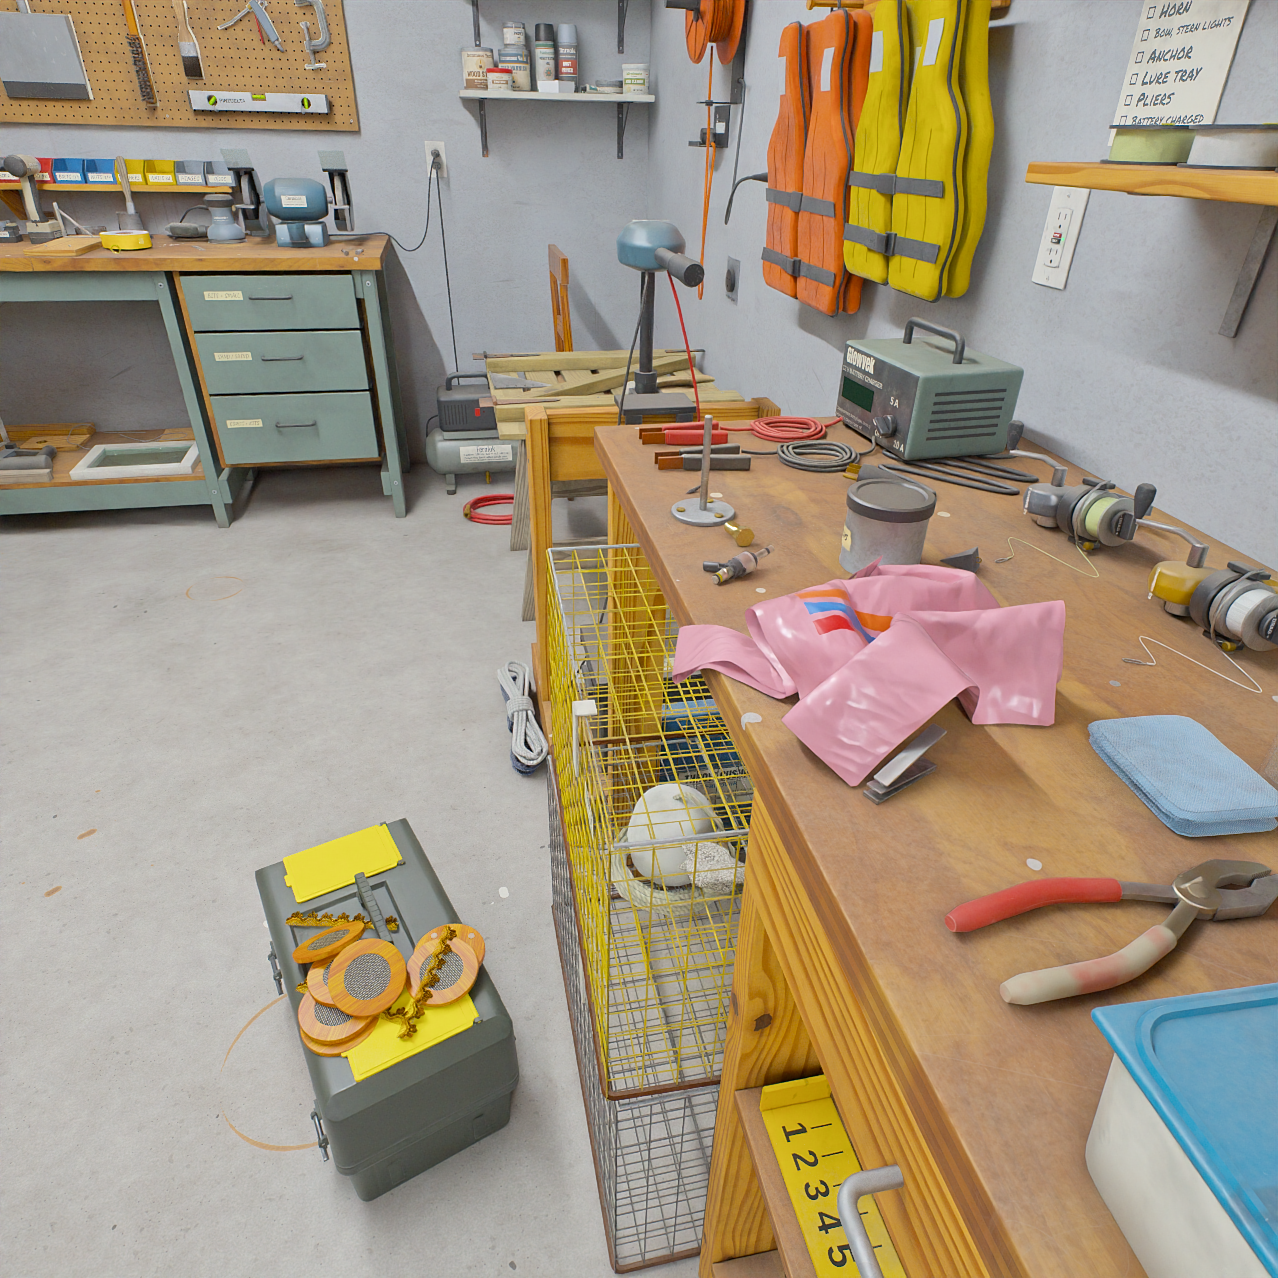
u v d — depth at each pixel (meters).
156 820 1.787
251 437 2.907
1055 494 0.887
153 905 1.594
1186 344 0.926
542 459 1.689
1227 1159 0.273
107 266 2.567
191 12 2.773
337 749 1.998
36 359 3.216
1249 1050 0.308
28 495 2.890
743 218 2.269
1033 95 1.129
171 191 2.901
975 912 0.446
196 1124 1.250
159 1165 1.200
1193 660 0.684
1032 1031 0.403
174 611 2.546
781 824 0.551
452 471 3.371
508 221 3.283
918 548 0.798
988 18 1.119
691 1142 1.238
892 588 0.675
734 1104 0.836
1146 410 0.987
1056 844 0.510
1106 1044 0.398
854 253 1.460
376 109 3.020
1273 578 0.824
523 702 2.023
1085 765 0.574
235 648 2.373
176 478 2.954
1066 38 1.063
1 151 2.882
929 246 1.233
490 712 2.135
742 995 0.760
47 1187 1.175
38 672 2.254
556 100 3.049
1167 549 0.878
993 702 0.610
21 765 1.931
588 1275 1.094
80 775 1.905
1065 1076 0.384
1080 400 1.091
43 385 3.265
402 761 1.965
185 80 2.858
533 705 2.164
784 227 1.732
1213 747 0.563
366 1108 1.046
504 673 2.119
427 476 3.560
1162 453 0.970
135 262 2.575
